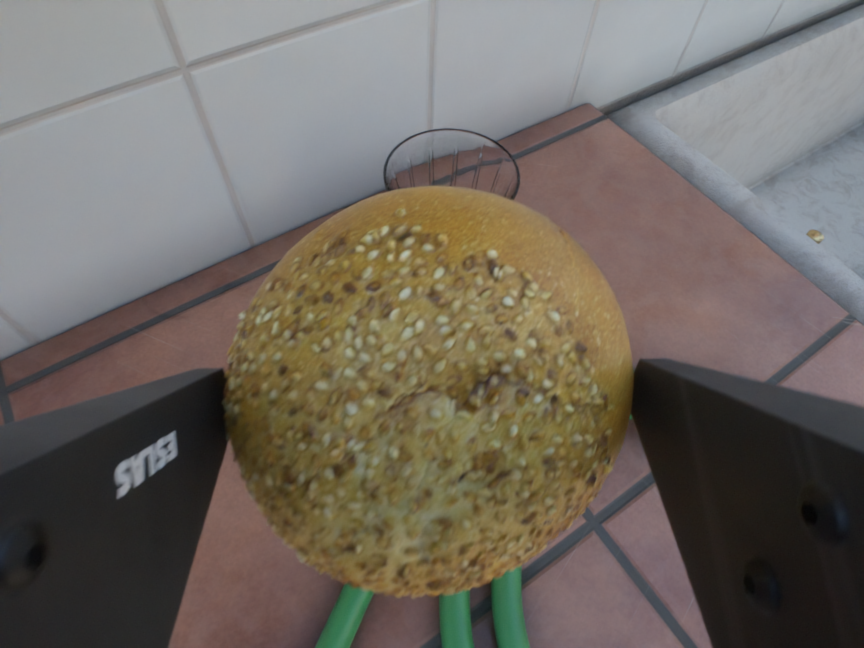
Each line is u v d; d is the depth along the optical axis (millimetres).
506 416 74
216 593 253
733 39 530
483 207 83
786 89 603
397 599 254
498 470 75
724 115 558
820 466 50
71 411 65
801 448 53
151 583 68
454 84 363
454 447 74
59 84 228
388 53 314
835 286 393
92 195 275
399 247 77
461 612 239
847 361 331
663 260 371
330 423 74
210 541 265
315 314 76
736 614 65
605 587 259
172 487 74
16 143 235
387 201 84
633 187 409
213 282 350
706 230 387
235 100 282
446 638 235
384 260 76
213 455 89
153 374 313
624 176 415
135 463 65
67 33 216
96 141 256
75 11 212
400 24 304
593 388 79
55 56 219
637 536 272
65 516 52
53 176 256
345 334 74
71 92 233
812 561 51
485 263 76
